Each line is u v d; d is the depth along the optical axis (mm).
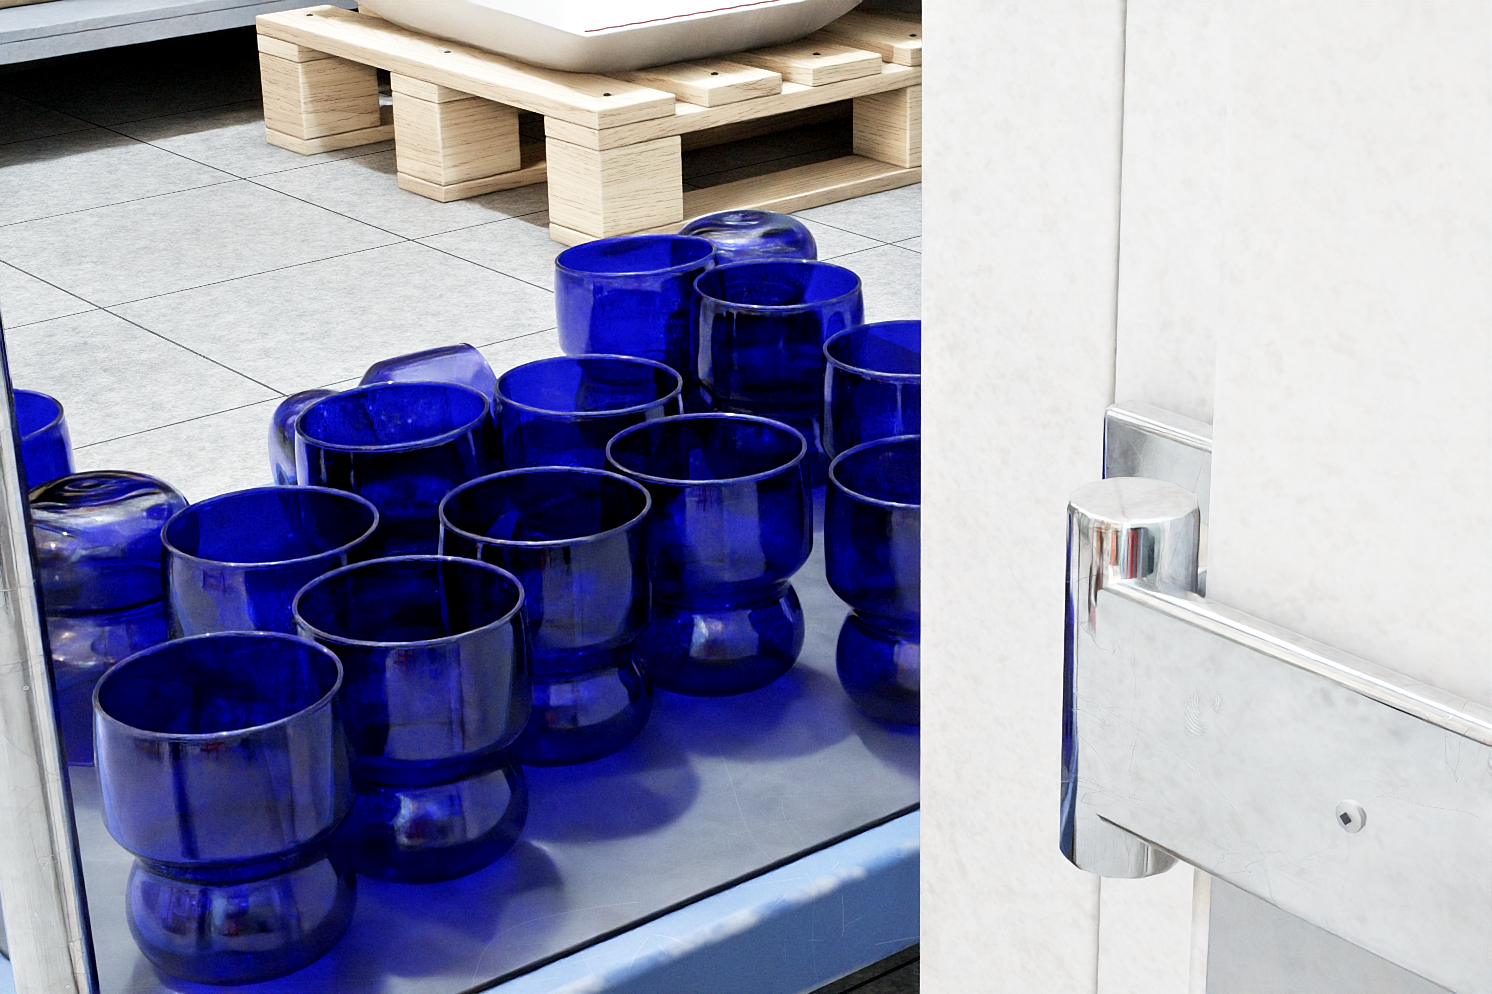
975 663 831
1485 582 587
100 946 931
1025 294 772
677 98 2387
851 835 999
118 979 910
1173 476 721
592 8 2335
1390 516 603
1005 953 854
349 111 2709
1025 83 751
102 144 2758
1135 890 799
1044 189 756
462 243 2381
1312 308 606
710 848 987
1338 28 581
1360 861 620
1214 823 655
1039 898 834
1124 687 668
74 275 2312
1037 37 743
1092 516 662
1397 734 602
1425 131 570
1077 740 685
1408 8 566
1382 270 588
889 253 2323
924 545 836
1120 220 739
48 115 2887
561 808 1019
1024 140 757
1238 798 646
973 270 787
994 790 839
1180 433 717
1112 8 719
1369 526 609
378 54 2535
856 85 2459
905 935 1003
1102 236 743
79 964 809
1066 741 691
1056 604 795
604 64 2386
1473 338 573
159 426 1944
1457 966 605
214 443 1908
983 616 822
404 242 2388
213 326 2167
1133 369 746
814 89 2429
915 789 1027
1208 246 713
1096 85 730
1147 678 660
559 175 2348
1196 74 701
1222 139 700
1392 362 592
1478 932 597
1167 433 720
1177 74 707
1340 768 618
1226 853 654
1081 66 733
